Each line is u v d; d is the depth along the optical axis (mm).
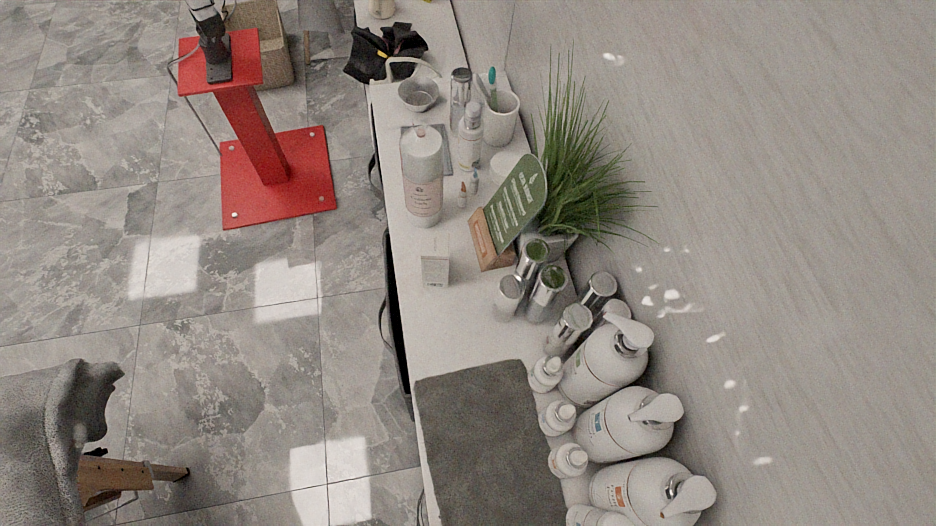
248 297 1684
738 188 383
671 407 457
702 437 483
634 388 524
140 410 1502
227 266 1737
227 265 1739
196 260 1746
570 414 575
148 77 2158
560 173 624
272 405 1519
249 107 1538
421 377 697
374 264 1756
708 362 455
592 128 634
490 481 628
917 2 240
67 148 1964
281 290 1700
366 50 1315
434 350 716
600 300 606
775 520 396
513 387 684
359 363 1587
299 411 1513
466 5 1310
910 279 262
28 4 2364
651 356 564
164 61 2206
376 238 1806
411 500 1405
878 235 276
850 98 281
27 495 731
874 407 294
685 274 472
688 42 417
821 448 339
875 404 293
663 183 487
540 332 733
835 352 316
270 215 1826
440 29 1448
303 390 1543
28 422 797
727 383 432
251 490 1407
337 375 1567
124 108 2070
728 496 455
